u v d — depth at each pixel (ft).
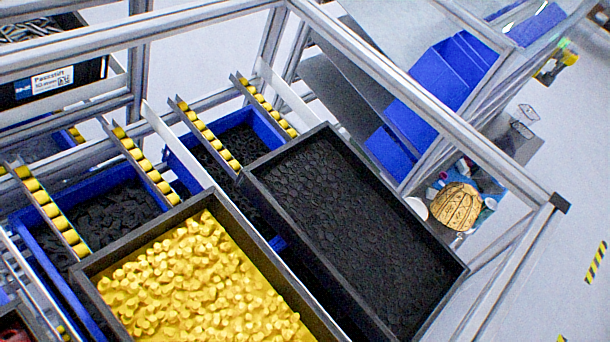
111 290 2.559
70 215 3.244
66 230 2.784
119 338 2.274
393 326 3.047
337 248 3.209
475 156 3.139
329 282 3.077
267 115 3.919
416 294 3.250
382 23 5.419
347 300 3.029
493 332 2.156
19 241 3.290
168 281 2.672
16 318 2.270
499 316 2.227
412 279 3.318
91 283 2.355
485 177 7.068
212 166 3.955
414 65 5.050
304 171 3.501
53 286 3.557
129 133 3.385
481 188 6.893
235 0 3.266
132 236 2.575
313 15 3.534
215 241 2.886
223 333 2.588
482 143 3.109
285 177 3.397
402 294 3.219
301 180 3.440
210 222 2.943
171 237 2.869
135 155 3.160
